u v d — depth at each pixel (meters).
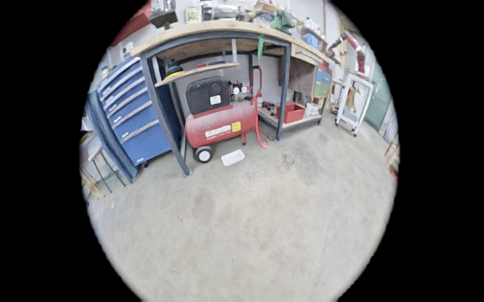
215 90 0.597
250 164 0.841
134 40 0.333
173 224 0.500
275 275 0.299
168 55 0.455
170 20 0.259
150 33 0.399
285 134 1.125
